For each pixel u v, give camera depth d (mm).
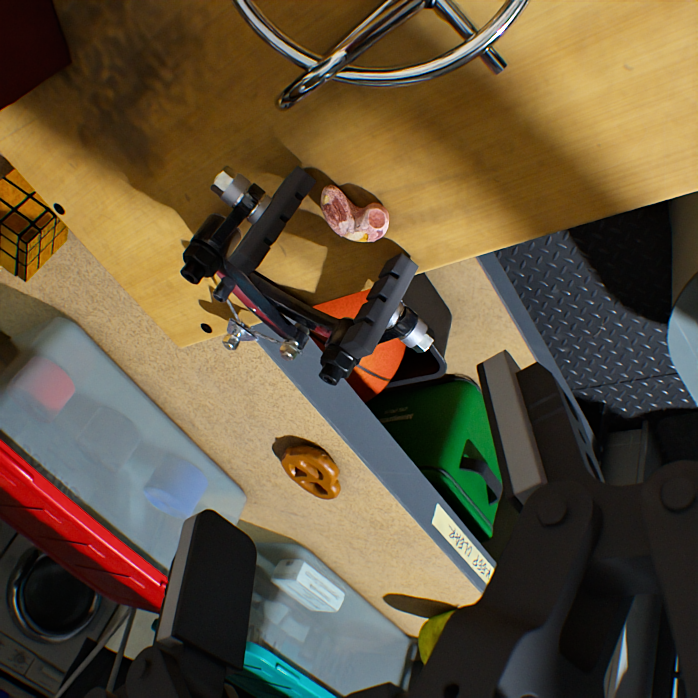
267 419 616
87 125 283
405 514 651
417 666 1048
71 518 561
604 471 1112
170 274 341
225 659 140
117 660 1531
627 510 89
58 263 562
